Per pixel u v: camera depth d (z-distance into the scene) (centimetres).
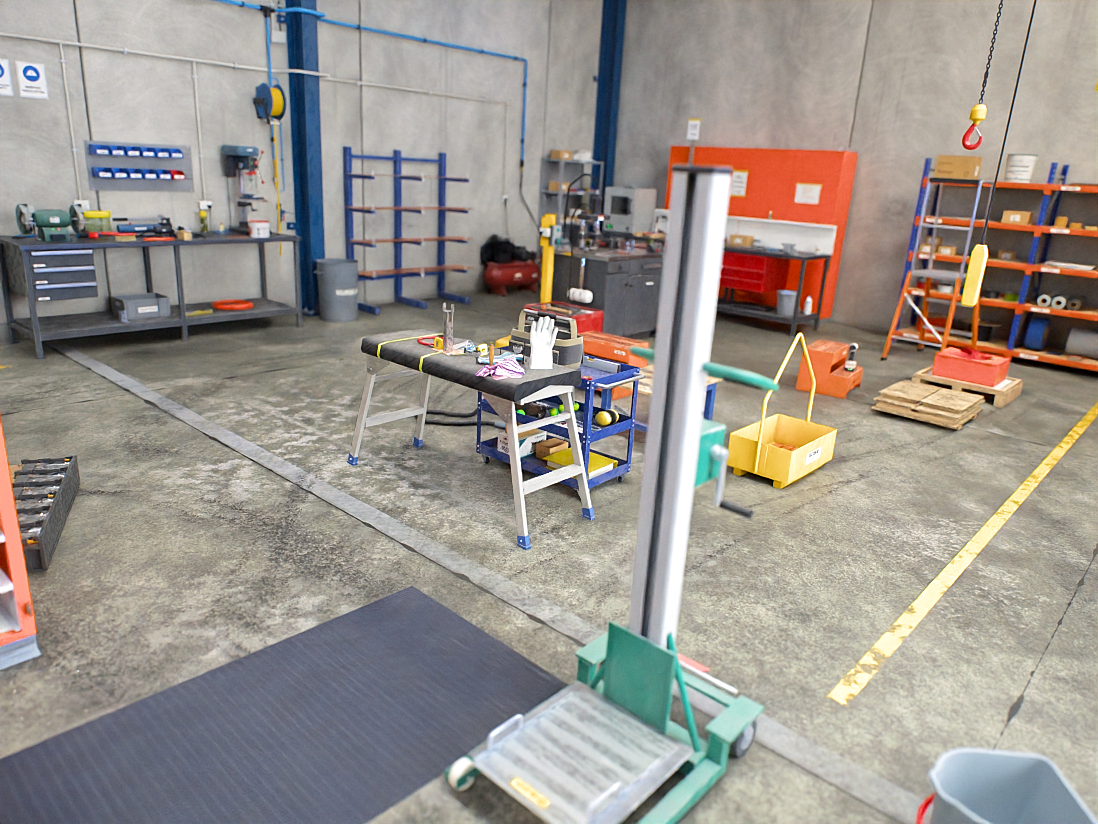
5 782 213.4
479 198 1021.5
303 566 334.7
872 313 955.0
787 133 982.5
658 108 1098.9
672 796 213.2
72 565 325.0
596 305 763.8
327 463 447.3
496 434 511.3
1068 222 804.0
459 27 932.4
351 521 378.3
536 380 356.3
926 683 280.1
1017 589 350.2
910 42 869.7
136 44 684.4
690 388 201.5
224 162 765.9
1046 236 816.0
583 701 238.9
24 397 530.1
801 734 250.6
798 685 274.8
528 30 1013.4
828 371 645.6
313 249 827.8
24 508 339.3
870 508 428.6
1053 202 786.4
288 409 536.9
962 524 414.9
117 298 689.9
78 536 349.0
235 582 319.4
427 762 229.1
